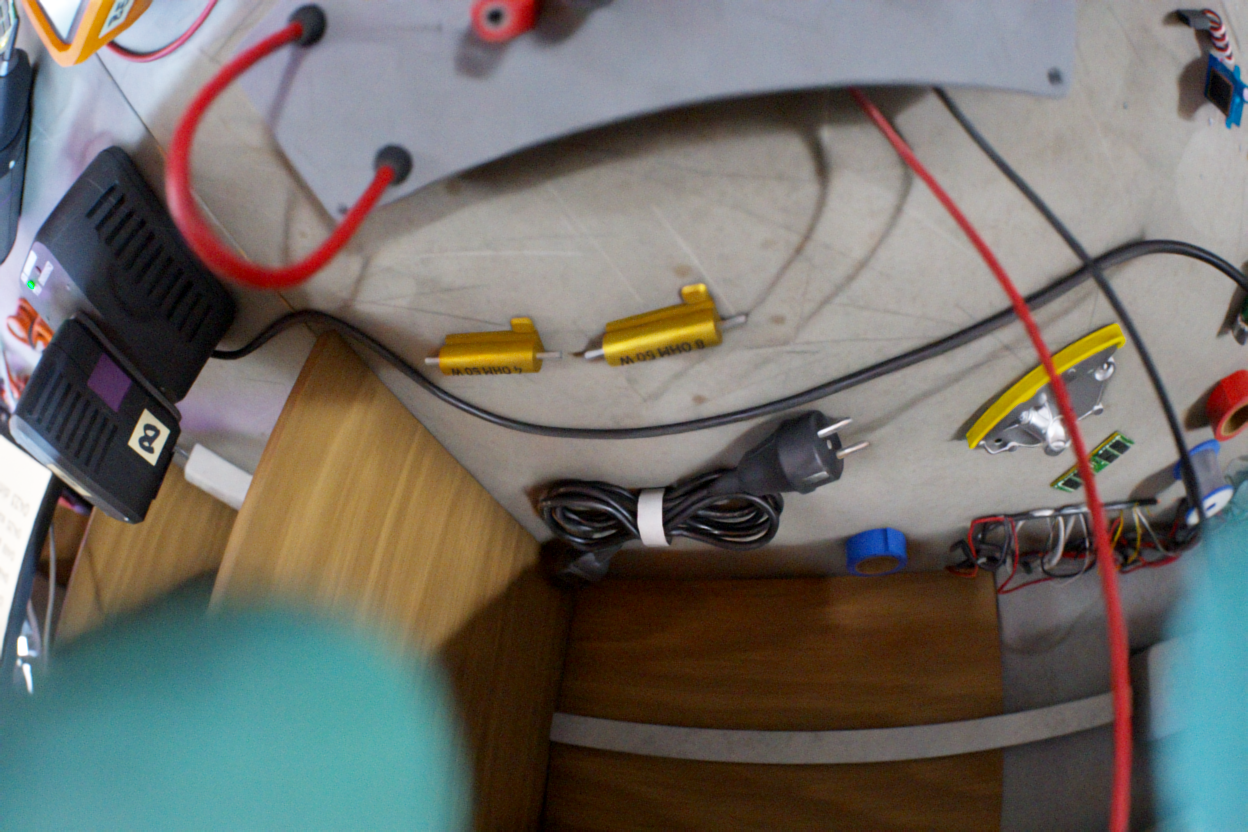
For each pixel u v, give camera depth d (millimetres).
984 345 184
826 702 385
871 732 352
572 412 279
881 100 114
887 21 68
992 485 275
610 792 407
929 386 215
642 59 89
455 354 230
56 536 768
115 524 368
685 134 140
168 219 161
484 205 172
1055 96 64
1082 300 144
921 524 333
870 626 402
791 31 77
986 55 65
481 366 229
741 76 89
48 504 233
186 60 100
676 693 435
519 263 195
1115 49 57
